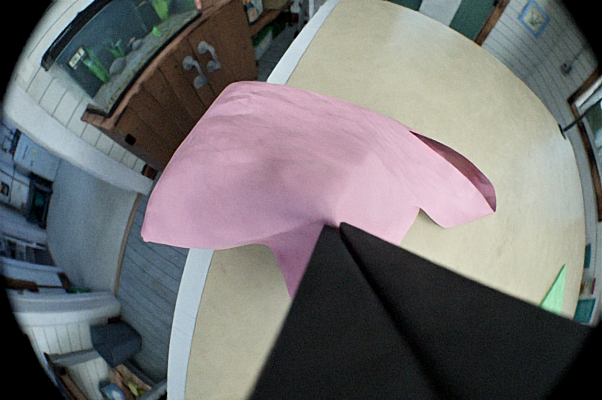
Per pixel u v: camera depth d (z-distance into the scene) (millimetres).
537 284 162
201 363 147
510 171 222
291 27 1606
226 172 120
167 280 948
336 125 170
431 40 312
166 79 571
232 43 849
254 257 186
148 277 941
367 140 153
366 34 295
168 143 733
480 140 234
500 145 235
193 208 115
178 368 142
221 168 123
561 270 153
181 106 726
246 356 155
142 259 971
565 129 270
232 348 157
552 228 191
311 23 306
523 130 256
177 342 155
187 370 142
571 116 385
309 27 300
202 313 167
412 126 233
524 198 209
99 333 489
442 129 234
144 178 1020
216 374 144
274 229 98
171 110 675
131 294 890
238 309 171
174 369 141
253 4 1099
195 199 117
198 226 113
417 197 154
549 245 181
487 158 226
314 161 111
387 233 140
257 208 99
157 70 503
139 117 520
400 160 157
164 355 782
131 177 904
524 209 203
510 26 589
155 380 685
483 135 238
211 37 680
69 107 341
